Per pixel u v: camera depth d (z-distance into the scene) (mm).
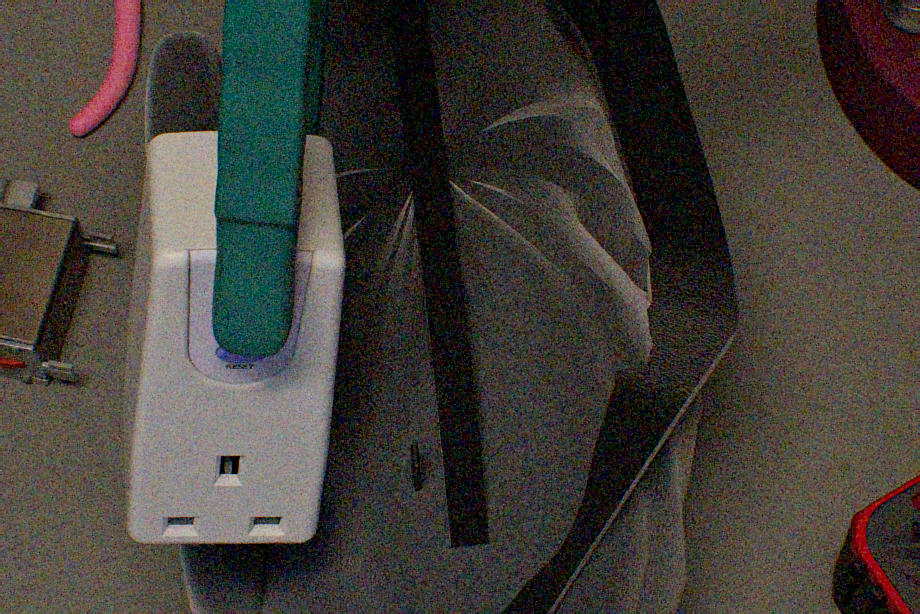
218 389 585
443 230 648
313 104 586
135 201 850
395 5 679
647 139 739
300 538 630
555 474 643
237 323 549
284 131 520
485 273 651
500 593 646
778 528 797
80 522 799
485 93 695
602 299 668
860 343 826
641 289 733
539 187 682
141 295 584
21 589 788
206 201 563
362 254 667
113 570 791
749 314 831
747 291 834
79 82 871
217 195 530
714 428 813
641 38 727
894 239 843
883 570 736
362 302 660
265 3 505
